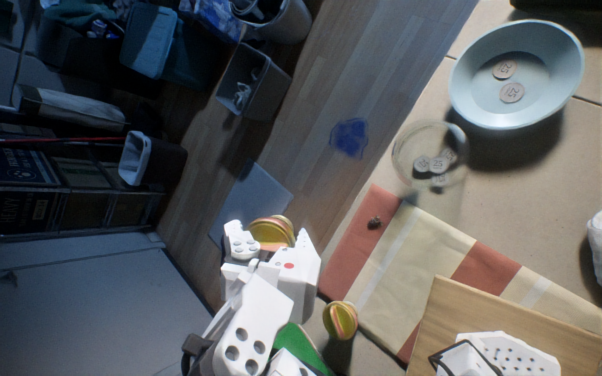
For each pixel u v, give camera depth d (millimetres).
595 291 282
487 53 327
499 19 333
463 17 1161
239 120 1837
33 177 1605
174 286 1922
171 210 2205
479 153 339
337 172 1446
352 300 416
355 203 422
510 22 302
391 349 383
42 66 2314
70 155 2089
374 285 400
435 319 345
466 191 345
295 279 176
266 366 131
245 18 1530
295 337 468
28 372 1151
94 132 2107
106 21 2007
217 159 1939
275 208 1649
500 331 309
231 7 1526
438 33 1210
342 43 1455
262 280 158
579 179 291
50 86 2419
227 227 256
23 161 1681
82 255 1768
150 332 1552
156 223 2311
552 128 304
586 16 281
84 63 1872
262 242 255
